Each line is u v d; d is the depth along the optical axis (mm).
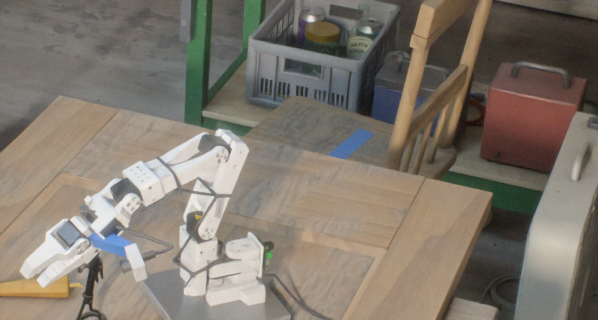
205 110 3818
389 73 3707
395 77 3691
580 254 2926
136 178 2106
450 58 4729
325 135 3326
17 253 2370
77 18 4787
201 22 3709
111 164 2594
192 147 2162
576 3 5009
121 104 4338
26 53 4563
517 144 3646
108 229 2082
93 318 2243
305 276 2371
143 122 2723
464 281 3708
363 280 2372
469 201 2572
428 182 2615
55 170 2565
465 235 2482
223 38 4738
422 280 2365
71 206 2494
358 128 3362
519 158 3661
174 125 2722
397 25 4005
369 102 3876
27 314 2240
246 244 2274
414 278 2369
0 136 4141
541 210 2951
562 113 3577
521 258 3810
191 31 3653
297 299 2297
